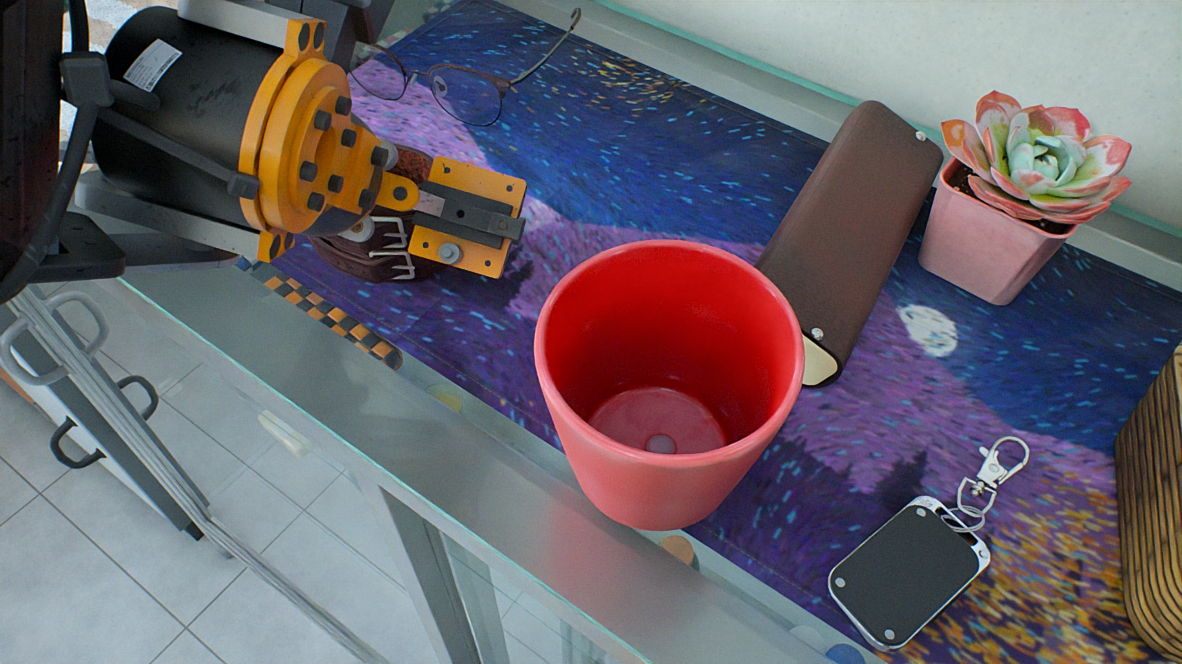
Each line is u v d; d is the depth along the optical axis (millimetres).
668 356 399
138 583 1360
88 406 1079
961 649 344
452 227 363
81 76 198
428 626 635
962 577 350
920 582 348
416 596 581
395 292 459
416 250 371
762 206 507
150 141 221
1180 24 437
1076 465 399
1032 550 372
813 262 415
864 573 350
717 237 489
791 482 390
